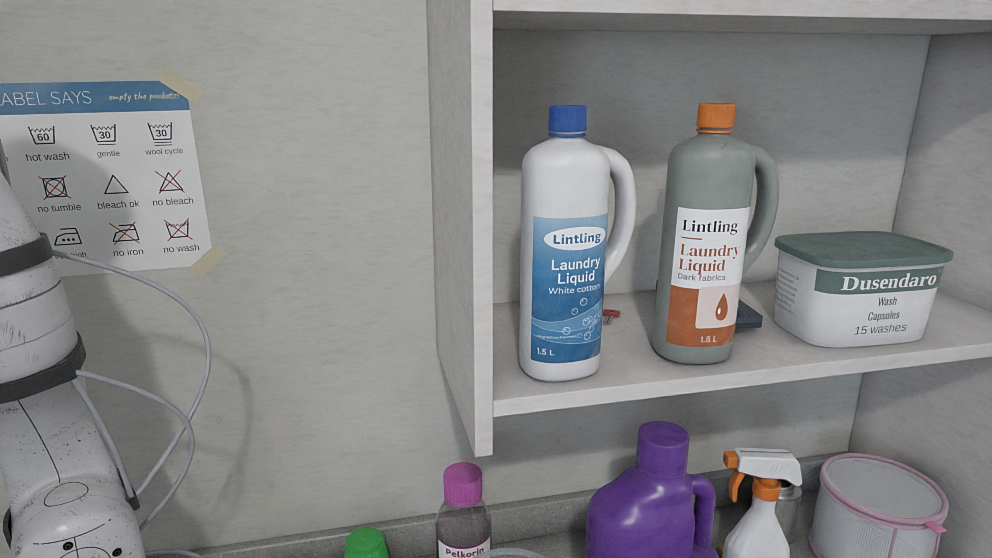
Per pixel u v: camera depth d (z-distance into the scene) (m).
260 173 0.753
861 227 0.973
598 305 0.638
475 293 0.577
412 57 0.752
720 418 1.025
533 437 0.955
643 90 0.829
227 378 0.820
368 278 0.822
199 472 0.851
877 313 0.720
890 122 0.928
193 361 0.804
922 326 0.742
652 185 0.873
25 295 0.466
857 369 0.708
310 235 0.789
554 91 0.803
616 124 0.835
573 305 0.623
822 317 0.721
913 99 0.925
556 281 0.613
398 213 0.805
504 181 0.824
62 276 0.739
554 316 0.624
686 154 0.629
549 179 0.584
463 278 0.621
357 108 0.756
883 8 0.582
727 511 1.047
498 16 0.563
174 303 0.777
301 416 0.860
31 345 0.473
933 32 0.824
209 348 0.606
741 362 0.695
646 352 0.719
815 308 0.723
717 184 0.623
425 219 0.816
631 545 0.717
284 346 0.824
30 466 0.544
